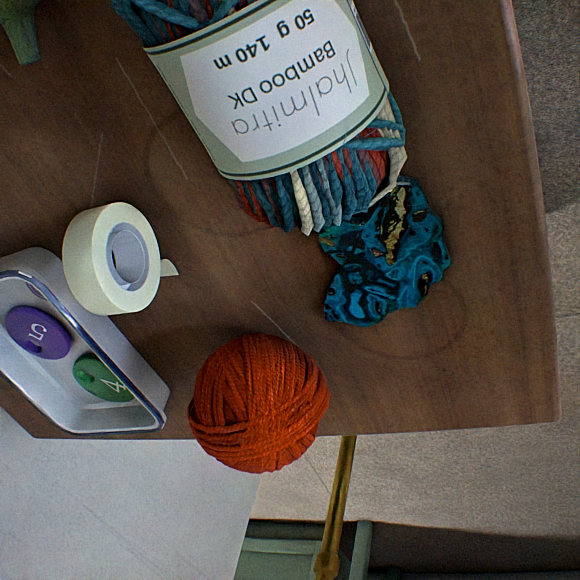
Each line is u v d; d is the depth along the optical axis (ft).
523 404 1.173
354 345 1.144
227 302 1.129
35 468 1.831
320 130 0.595
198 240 1.031
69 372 1.405
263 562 7.451
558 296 4.247
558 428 5.361
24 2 0.643
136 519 2.260
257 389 0.985
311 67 0.560
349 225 0.917
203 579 2.617
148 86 0.834
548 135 3.389
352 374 1.209
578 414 5.161
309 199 0.644
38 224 1.081
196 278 1.100
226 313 1.152
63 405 1.467
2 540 1.653
